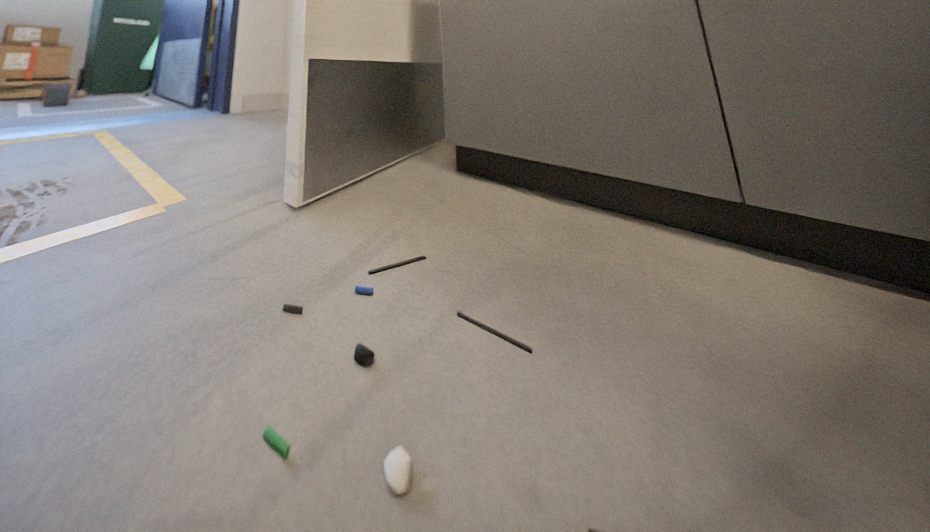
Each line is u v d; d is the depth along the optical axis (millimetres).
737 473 220
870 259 436
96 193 650
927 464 228
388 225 548
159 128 1271
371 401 262
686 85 544
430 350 310
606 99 614
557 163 650
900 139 407
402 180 762
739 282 420
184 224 536
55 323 331
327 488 208
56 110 1640
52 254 446
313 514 195
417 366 293
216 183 717
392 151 863
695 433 244
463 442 235
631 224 571
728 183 496
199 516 194
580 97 642
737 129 499
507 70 746
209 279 403
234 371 284
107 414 248
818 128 449
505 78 746
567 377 286
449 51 854
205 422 244
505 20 767
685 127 537
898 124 410
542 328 339
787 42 480
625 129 588
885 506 205
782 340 331
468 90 801
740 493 210
